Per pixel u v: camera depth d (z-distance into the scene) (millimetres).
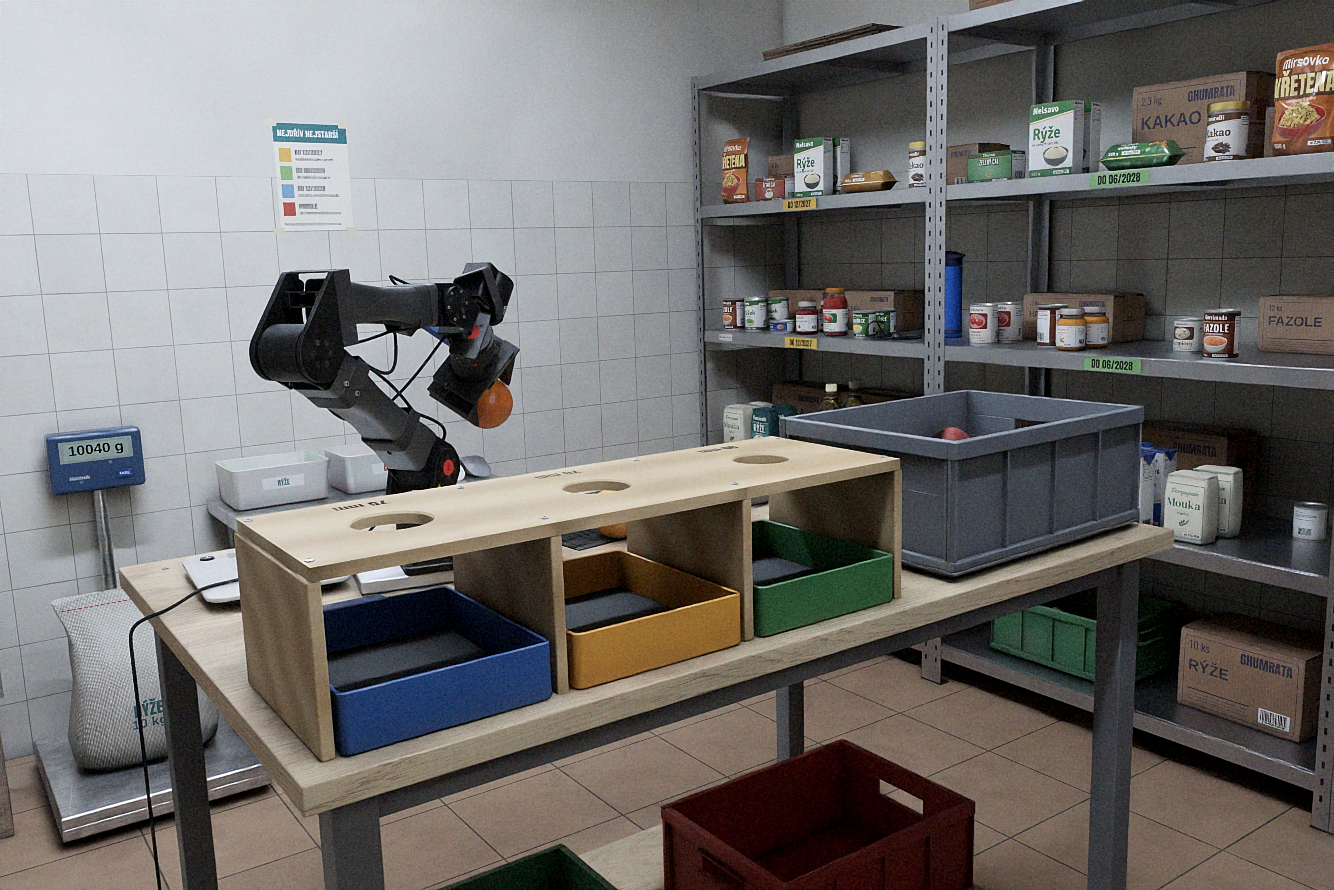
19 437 2841
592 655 1029
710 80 3747
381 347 3362
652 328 3923
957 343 3110
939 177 2999
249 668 1060
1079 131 2719
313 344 1214
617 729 1072
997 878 2233
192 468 3092
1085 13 2917
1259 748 2499
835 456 1268
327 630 1114
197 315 3051
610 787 2664
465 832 2476
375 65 3249
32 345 2833
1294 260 2722
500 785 2692
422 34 3319
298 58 3122
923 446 1323
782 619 1162
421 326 1387
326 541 951
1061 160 2741
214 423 3111
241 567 1037
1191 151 2711
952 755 2777
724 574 1158
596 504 1061
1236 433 2758
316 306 1217
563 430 3764
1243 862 2263
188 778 1522
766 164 4128
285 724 973
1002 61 3337
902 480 1367
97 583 2988
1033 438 1373
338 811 908
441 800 2626
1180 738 2621
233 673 1099
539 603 1027
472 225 3484
